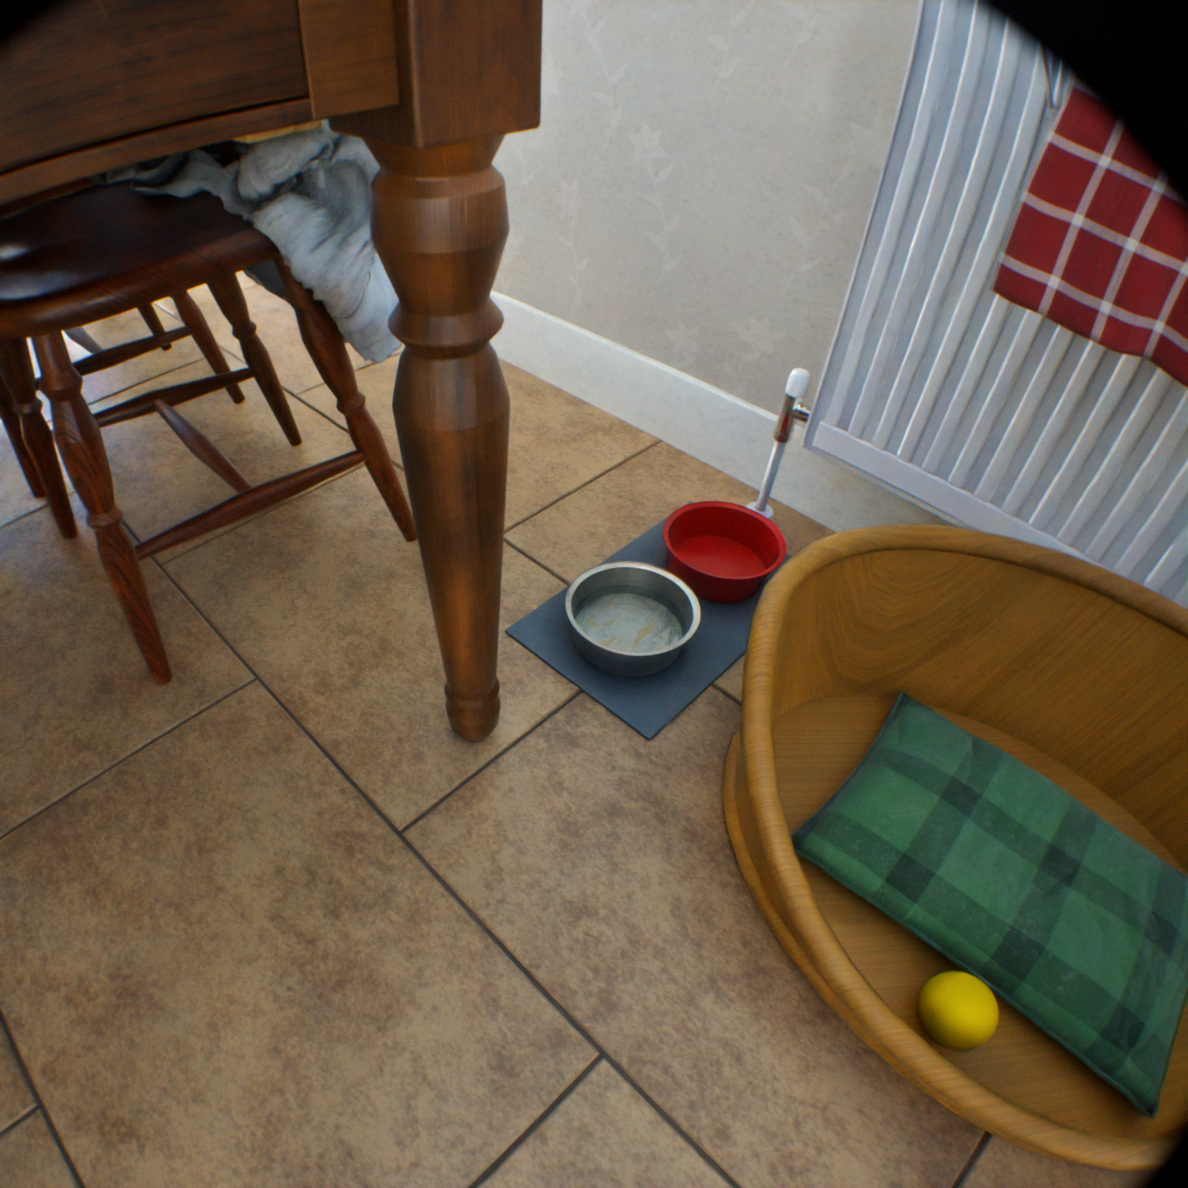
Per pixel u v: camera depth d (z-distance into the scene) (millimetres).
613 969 635
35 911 659
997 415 717
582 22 895
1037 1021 549
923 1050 501
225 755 783
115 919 657
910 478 832
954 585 708
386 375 1357
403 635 905
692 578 923
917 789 671
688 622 868
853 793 681
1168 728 653
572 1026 603
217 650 886
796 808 724
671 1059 584
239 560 999
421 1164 531
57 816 729
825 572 676
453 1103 561
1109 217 377
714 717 821
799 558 640
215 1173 520
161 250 623
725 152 869
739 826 704
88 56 222
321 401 1292
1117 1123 512
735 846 697
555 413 1263
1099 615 659
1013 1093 540
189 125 266
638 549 1011
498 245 405
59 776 762
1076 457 675
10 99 213
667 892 683
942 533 671
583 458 1169
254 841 715
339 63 290
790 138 799
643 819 734
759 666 588
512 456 1172
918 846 633
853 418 847
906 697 784
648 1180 524
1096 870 608
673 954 643
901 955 623
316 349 775
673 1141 542
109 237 671
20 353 805
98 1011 600
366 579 974
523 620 917
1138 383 596
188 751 786
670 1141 542
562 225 1132
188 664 871
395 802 746
